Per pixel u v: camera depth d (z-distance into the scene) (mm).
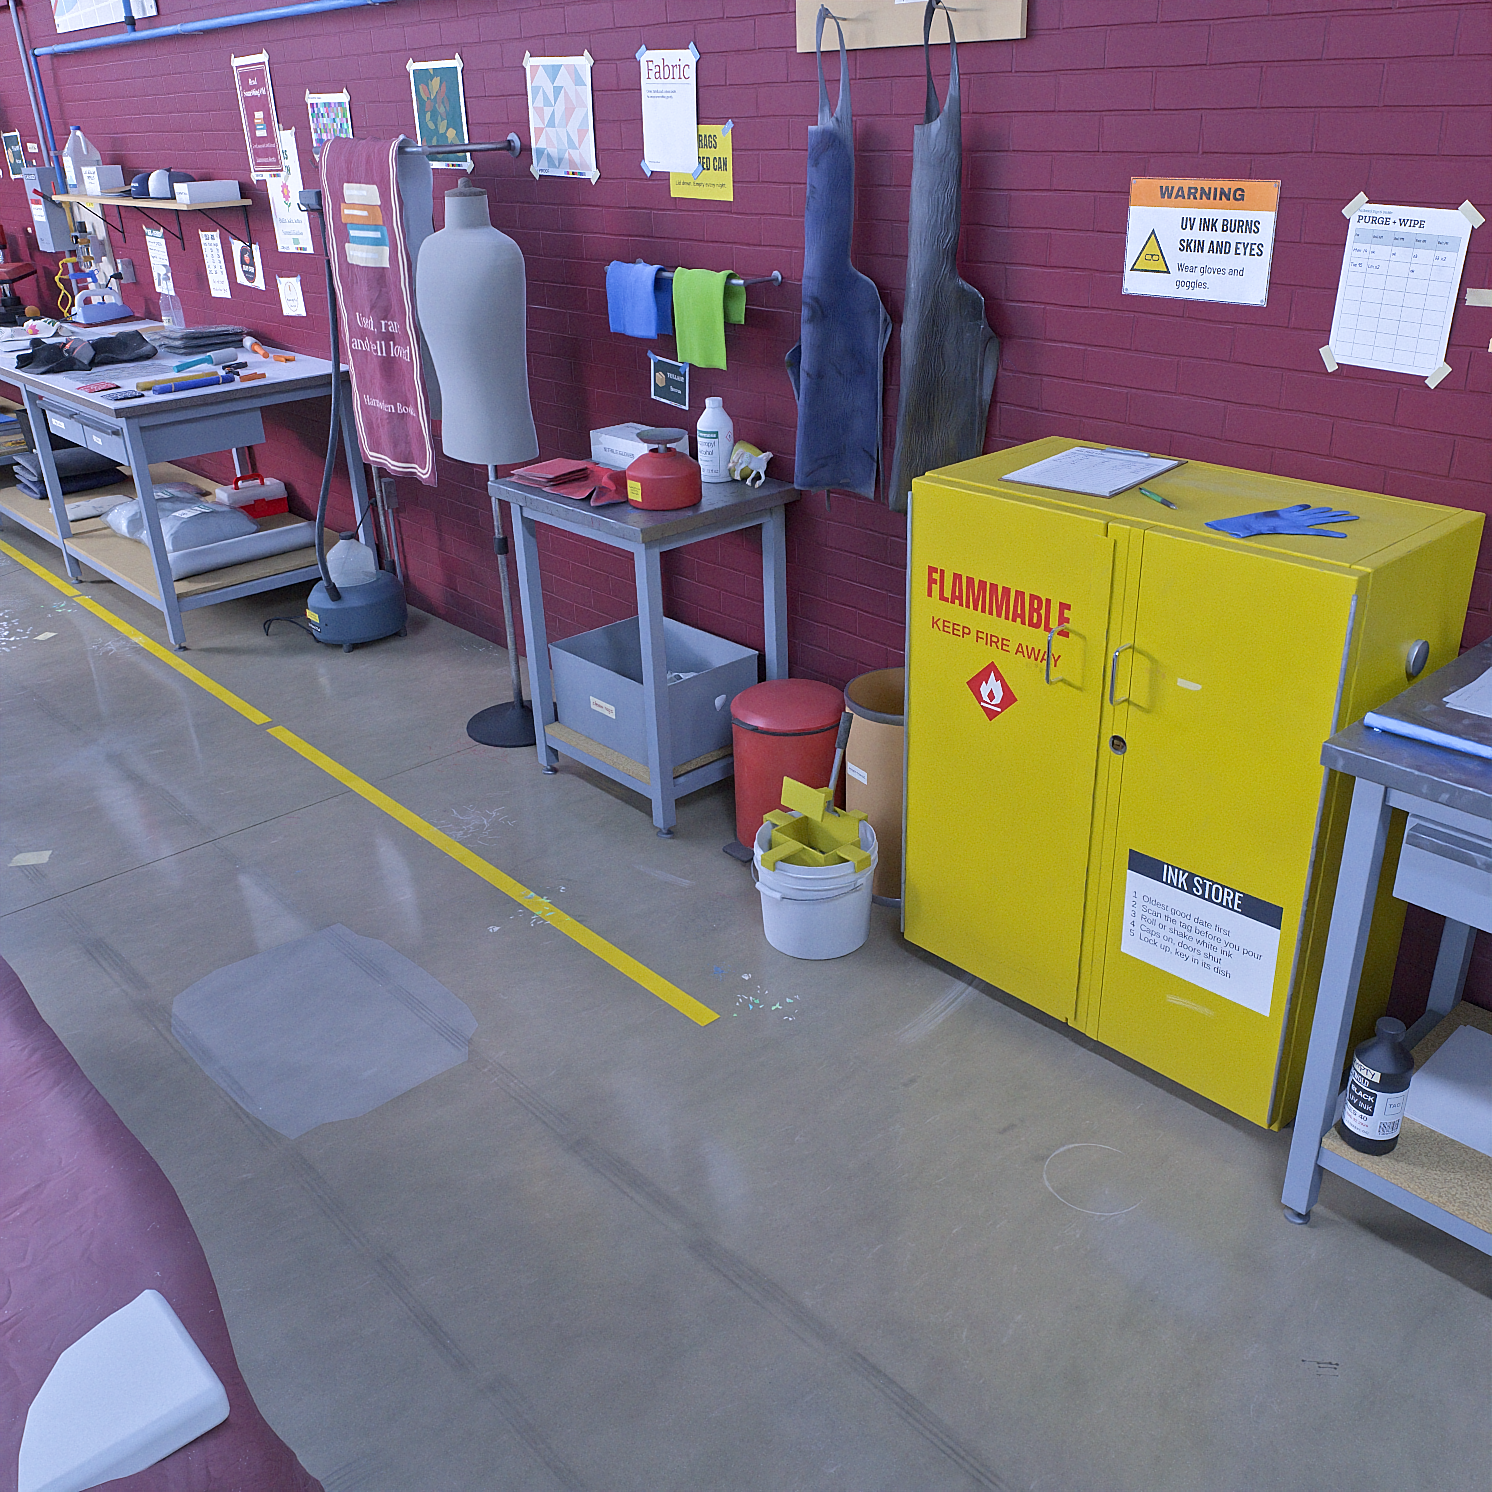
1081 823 2550
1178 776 2358
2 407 8491
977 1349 2118
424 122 4261
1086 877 2584
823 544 3506
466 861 3540
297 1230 2390
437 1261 2316
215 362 5215
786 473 3527
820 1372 2089
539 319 4133
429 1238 2364
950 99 2726
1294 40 2269
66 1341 1266
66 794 3970
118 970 3140
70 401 5040
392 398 4238
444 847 3611
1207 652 2240
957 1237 2327
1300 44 2264
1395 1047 2122
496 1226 2385
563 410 4186
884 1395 2048
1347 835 2025
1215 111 2406
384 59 4326
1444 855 1890
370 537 5375
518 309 3660
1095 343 2732
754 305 3424
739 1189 2447
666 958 3113
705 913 3279
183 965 3150
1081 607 2402
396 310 4064
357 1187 2482
